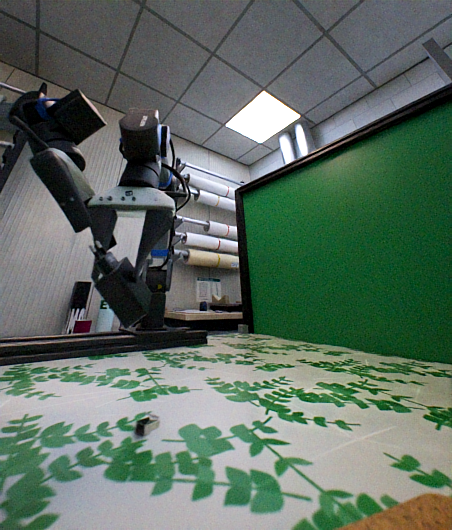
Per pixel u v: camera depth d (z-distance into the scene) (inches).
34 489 5.60
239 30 64.24
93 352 18.43
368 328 22.89
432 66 68.96
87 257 65.51
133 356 18.60
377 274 23.60
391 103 75.65
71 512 5.02
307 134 91.94
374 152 27.34
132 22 62.87
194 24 63.04
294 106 88.92
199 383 12.90
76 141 14.60
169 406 10.07
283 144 99.73
